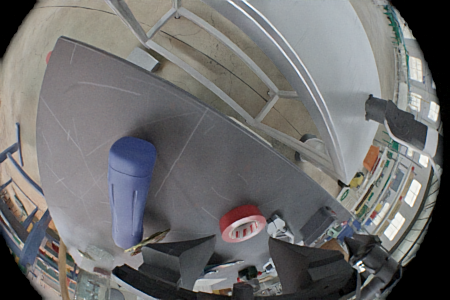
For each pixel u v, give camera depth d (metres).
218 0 0.095
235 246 0.205
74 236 0.127
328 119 0.165
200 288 0.308
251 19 0.104
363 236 0.150
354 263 0.095
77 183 0.098
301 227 0.256
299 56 0.112
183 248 0.071
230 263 0.210
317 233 0.213
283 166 0.146
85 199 0.107
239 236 0.160
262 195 0.158
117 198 0.080
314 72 0.123
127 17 0.277
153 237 0.120
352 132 0.191
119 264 0.181
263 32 0.114
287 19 0.092
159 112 0.096
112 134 0.092
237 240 0.160
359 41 0.110
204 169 0.123
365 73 0.143
